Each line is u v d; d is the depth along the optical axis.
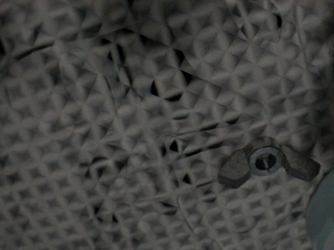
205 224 0.161
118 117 0.133
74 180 0.142
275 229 0.168
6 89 0.123
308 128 0.147
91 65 0.124
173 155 0.143
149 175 0.146
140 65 0.127
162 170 0.146
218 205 0.157
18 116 0.128
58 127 0.132
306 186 0.160
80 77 0.125
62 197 0.145
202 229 0.162
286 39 0.130
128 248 0.161
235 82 0.134
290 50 0.132
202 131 0.141
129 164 0.142
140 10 0.119
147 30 0.122
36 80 0.123
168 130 0.138
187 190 0.151
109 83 0.128
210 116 0.139
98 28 0.119
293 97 0.140
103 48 0.122
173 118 0.137
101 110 0.131
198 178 0.150
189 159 0.145
